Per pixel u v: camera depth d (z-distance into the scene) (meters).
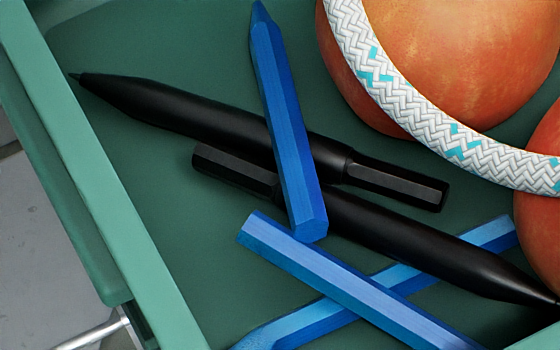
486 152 0.448
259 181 0.511
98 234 0.379
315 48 0.548
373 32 0.472
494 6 0.469
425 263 0.488
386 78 0.464
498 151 0.446
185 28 0.554
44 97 0.374
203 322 0.508
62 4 0.556
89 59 0.550
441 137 0.456
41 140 0.390
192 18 0.555
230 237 0.520
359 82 0.490
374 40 0.468
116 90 0.530
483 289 0.481
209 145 0.521
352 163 0.514
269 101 0.512
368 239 0.496
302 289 0.511
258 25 0.533
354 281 0.486
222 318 0.508
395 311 0.486
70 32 0.555
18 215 1.279
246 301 0.510
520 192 0.464
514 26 0.473
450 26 0.468
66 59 0.550
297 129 0.504
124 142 0.536
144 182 0.529
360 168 0.514
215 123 0.522
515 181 0.442
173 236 0.521
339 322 0.498
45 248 1.266
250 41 0.534
